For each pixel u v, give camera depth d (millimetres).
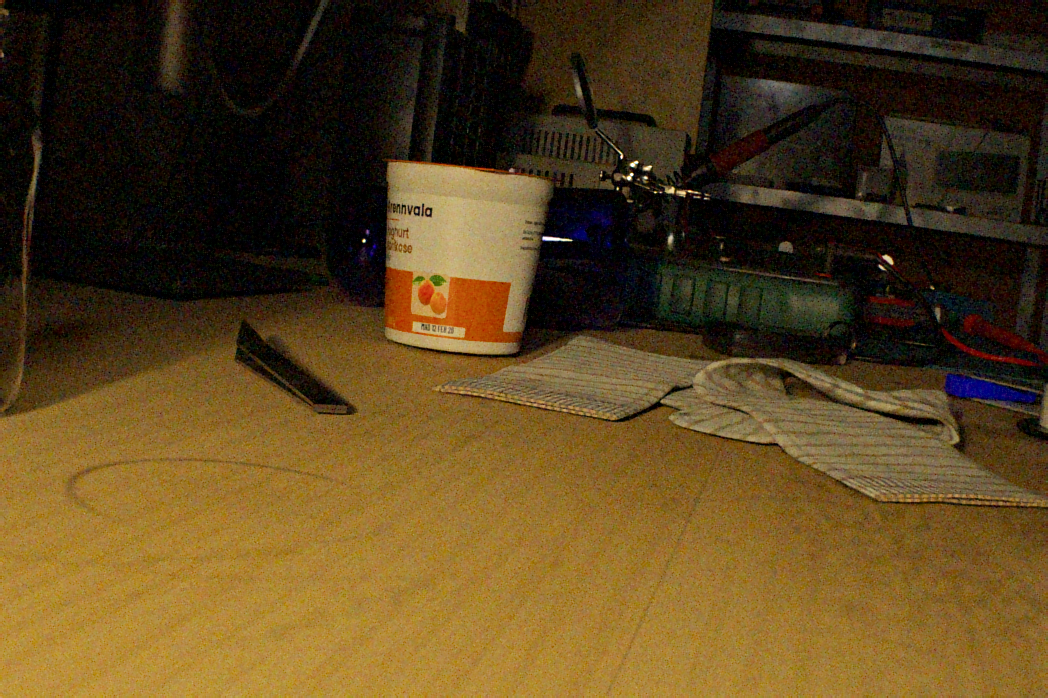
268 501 267
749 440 392
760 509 313
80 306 523
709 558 264
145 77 619
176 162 952
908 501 333
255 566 223
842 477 348
